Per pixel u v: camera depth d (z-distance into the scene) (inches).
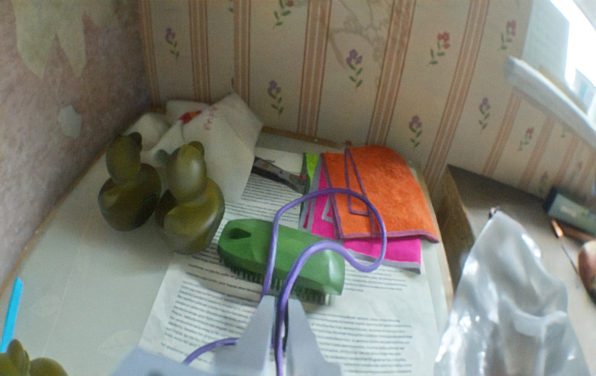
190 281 9.09
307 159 14.61
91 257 8.98
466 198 13.65
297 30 14.71
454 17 11.58
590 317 5.95
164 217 8.86
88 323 7.05
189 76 17.88
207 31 15.84
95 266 8.74
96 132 14.19
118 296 8.11
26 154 8.57
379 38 13.72
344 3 13.22
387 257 10.29
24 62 7.37
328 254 8.85
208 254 10.02
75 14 10.08
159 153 12.22
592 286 6.75
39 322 6.26
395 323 8.38
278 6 14.17
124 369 2.25
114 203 9.02
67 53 10.31
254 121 16.19
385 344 7.84
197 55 16.90
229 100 15.27
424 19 12.31
